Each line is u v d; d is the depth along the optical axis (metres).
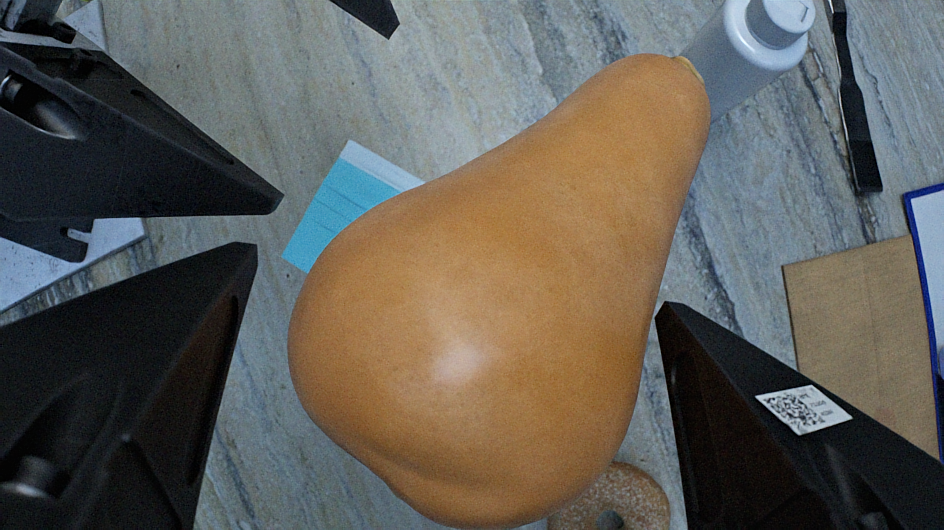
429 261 0.085
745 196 0.397
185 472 0.067
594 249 0.093
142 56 0.405
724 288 0.395
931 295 0.386
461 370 0.078
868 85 0.398
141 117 0.097
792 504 0.062
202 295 0.074
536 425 0.081
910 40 0.398
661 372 0.394
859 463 0.064
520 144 0.110
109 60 0.111
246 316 0.399
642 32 0.400
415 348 0.079
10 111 0.084
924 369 0.387
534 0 0.402
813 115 0.397
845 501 0.062
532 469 0.084
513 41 0.401
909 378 0.387
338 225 0.396
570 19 0.401
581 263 0.090
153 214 0.103
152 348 0.060
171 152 0.099
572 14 0.401
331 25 0.403
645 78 0.119
